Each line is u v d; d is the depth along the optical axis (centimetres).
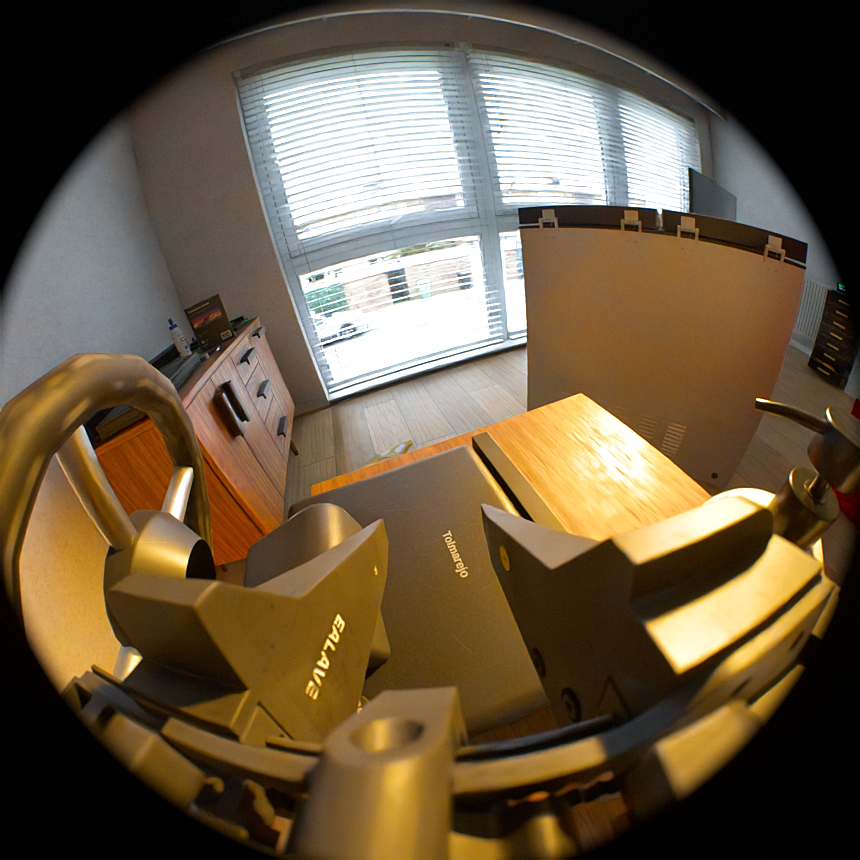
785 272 35.5
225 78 62.1
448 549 17.8
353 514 21.4
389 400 176.5
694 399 75.2
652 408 88.1
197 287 123.1
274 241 131.5
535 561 5.6
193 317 81.3
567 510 26.5
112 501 8.9
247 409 87.2
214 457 59.8
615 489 26.9
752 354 54.1
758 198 116.1
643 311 73.6
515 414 143.6
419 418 155.7
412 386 185.0
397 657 13.0
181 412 17.0
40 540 30.8
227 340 92.1
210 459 58.8
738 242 42.1
